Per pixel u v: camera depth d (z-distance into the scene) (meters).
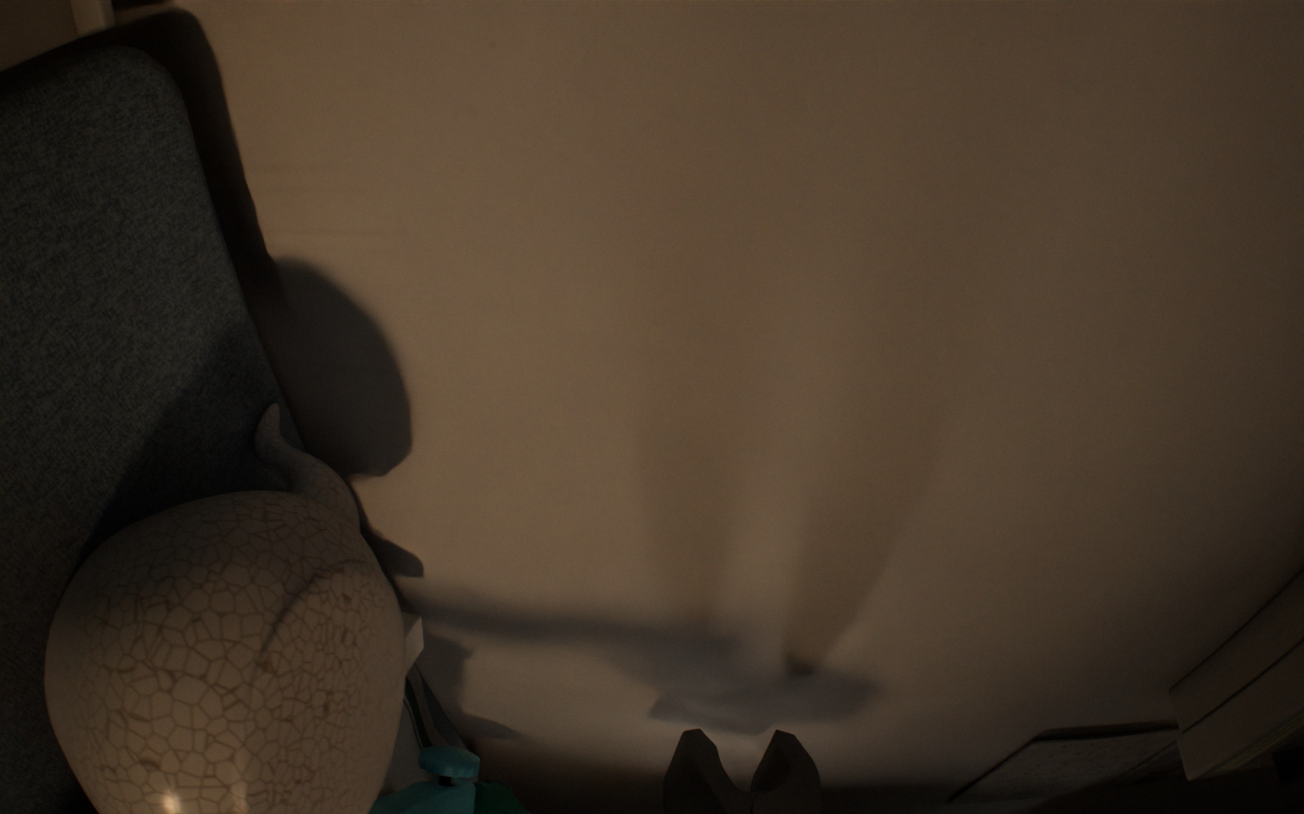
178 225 0.175
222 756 0.115
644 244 0.230
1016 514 0.300
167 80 0.156
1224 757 0.335
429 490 0.340
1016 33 0.164
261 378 0.232
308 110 0.206
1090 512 0.294
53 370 0.132
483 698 0.535
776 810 0.367
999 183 0.196
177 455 0.186
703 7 0.174
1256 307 0.205
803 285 0.233
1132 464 0.269
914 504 0.303
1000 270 0.217
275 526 0.154
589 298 0.248
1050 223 0.202
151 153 0.157
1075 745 0.499
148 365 0.170
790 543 0.332
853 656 0.408
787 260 0.227
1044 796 0.618
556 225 0.229
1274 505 0.276
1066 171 0.189
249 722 0.121
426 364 0.280
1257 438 0.248
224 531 0.141
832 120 0.192
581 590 0.386
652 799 0.702
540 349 0.267
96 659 0.110
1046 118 0.179
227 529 0.142
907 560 0.332
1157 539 0.303
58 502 0.135
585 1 0.176
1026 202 0.199
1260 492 0.271
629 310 0.249
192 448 0.194
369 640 0.178
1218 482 0.270
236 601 0.131
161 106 0.156
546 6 0.178
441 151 0.214
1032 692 0.434
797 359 0.255
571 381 0.277
